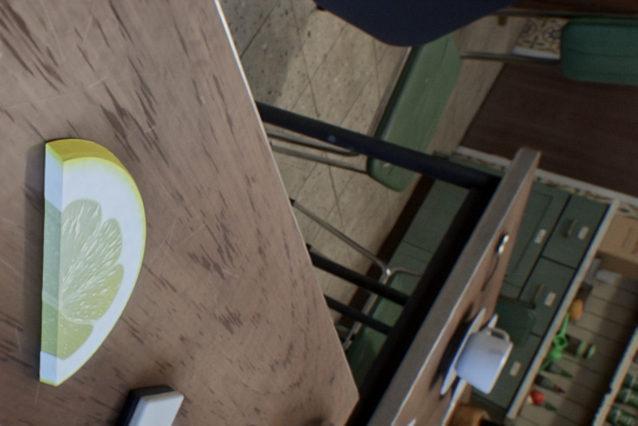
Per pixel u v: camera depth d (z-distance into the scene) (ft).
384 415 2.512
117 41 0.429
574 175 12.078
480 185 2.955
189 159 0.558
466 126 13.196
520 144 12.753
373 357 6.906
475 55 5.042
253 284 0.787
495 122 13.167
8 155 0.392
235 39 5.108
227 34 0.533
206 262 0.662
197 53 0.506
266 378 0.977
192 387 0.763
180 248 0.607
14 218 0.418
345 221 9.261
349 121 7.810
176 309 0.651
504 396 9.523
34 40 0.373
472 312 3.248
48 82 0.395
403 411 2.570
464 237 2.866
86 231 0.451
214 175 0.604
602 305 10.806
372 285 4.879
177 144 0.534
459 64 5.041
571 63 4.317
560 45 4.152
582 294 10.545
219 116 0.569
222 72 0.545
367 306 6.400
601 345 10.549
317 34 6.211
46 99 0.399
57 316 0.464
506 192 2.764
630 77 4.280
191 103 0.526
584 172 12.033
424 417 3.449
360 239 10.257
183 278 0.636
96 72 0.424
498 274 3.587
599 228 10.036
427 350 2.570
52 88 0.399
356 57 7.197
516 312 5.907
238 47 5.189
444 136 12.016
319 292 1.019
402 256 11.078
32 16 0.366
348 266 10.324
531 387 9.883
